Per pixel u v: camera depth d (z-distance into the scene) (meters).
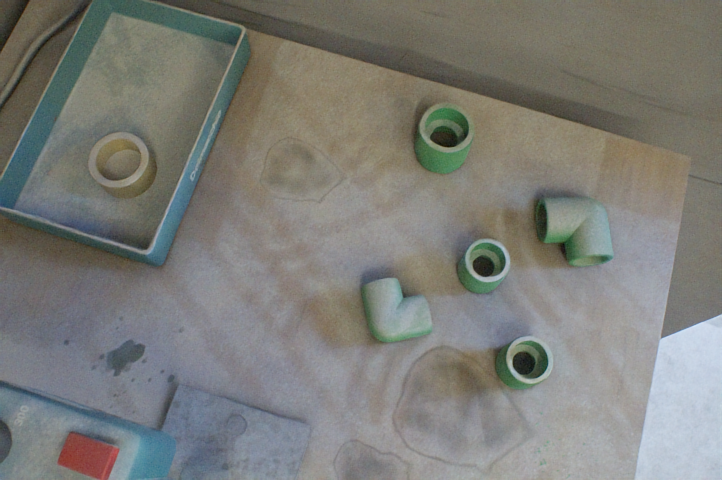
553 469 0.476
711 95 0.537
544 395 0.491
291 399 0.486
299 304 0.506
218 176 0.535
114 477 0.317
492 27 0.543
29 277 0.507
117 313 0.500
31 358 0.489
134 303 0.503
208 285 0.509
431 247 0.523
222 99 0.531
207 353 0.494
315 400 0.486
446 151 0.504
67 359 0.489
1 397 0.326
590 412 0.489
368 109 0.557
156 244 0.485
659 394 1.289
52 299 0.502
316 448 0.476
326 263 0.516
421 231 0.526
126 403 0.481
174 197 0.493
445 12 0.543
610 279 0.519
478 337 0.503
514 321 0.507
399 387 0.490
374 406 0.486
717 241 0.767
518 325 0.506
